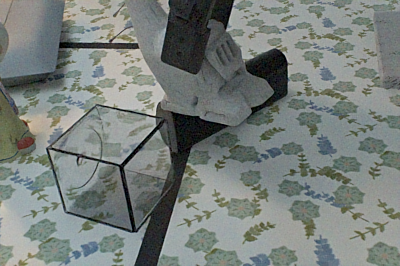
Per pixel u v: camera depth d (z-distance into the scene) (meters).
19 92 0.747
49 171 0.603
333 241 0.488
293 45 0.788
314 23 0.838
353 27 0.815
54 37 0.792
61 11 0.874
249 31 0.837
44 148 0.638
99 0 0.987
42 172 0.603
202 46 0.426
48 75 0.779
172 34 0.429
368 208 0.517
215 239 0.501
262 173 0.569
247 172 0.572
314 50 0.771
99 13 0.940
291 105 0.666
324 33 0.809
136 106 0.694
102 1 0.982
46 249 0.511
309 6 0.889
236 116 0.453
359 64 0.729
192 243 0.500
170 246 0.499
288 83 0.707
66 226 0.532
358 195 0.532
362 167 0.564
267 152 0.596
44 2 0.861
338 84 0.694
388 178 0.548
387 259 0.469
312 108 0.657
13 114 0.624
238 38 0.822
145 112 0.681
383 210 0.514
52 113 0.698
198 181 0.568
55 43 0.781
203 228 0.513
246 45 0.802
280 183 0.554
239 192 0.549
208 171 0.579
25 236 0.527
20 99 0.732
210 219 0.522
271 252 0.484
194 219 0.524
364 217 0.508
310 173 0.563
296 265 0.470
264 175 0.566
